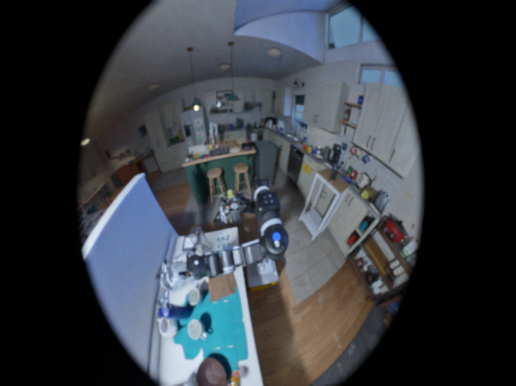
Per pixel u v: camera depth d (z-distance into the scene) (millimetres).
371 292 563
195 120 2762
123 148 2461
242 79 3015
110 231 188
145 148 3021
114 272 160
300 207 2050
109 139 1864
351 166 1207
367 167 948
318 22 750
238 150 1846
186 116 2597
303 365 415
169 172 3399
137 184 403
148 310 272
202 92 2896
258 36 942
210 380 172
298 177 2277
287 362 475
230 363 251
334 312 700
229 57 1528
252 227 1767
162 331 261
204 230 1703
